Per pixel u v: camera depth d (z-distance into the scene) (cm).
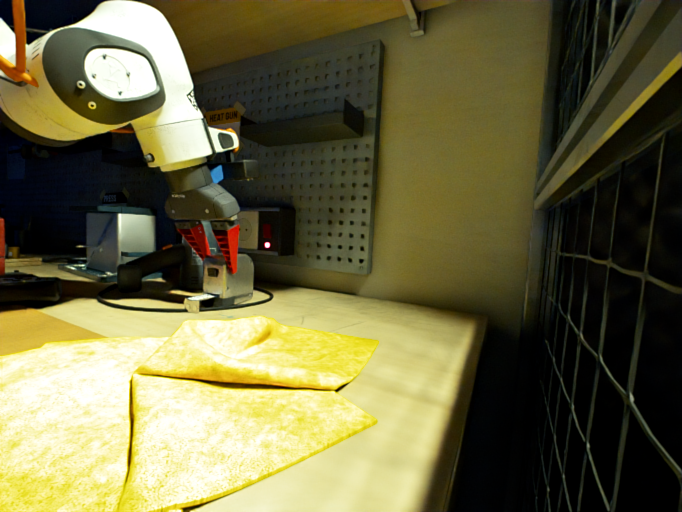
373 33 62.9
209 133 43.0
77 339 32.4
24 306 43.1
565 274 47.8
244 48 70.5
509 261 53.6
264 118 73.0
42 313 40.5
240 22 61.5
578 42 44.3
